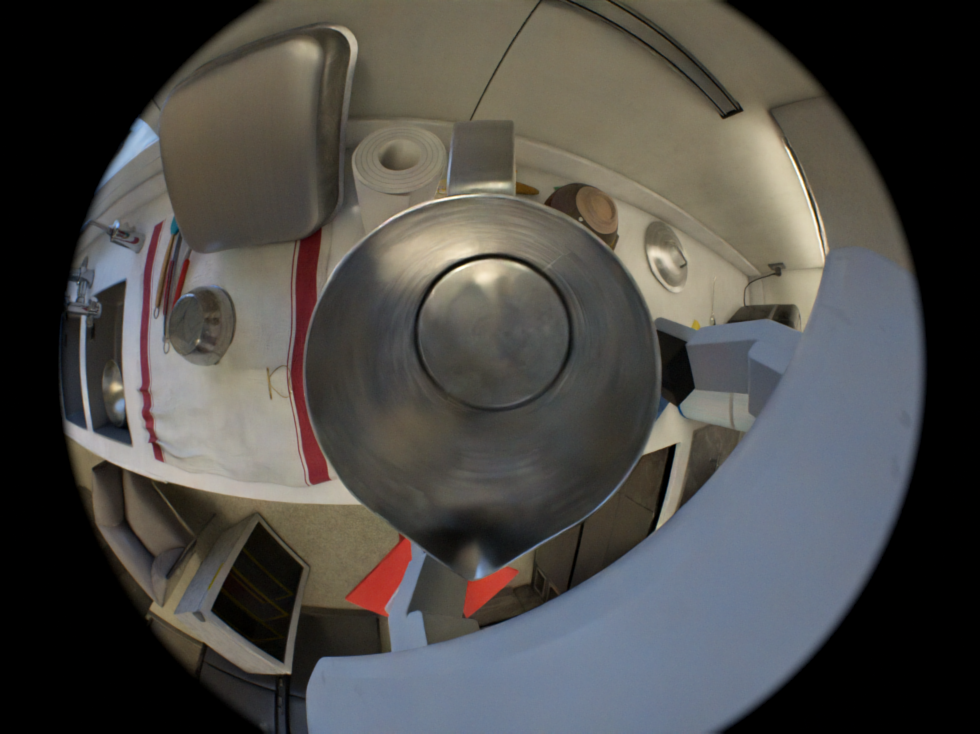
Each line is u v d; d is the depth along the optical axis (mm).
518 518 64
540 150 413
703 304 714
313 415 52
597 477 60
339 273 51
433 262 107
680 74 144
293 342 365
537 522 59
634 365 63
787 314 549
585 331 113
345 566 1226
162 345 248
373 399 87
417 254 86
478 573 54
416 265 96
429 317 143
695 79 140
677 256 614
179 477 263
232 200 202
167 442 251
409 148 236
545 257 100
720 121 205
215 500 915
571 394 115
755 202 380
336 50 108
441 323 143
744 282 874
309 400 52
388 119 306
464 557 57
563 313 139
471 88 263
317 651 727
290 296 356
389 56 173
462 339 144
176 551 424
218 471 309
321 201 276
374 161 216
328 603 1170
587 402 96
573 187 336
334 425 60
